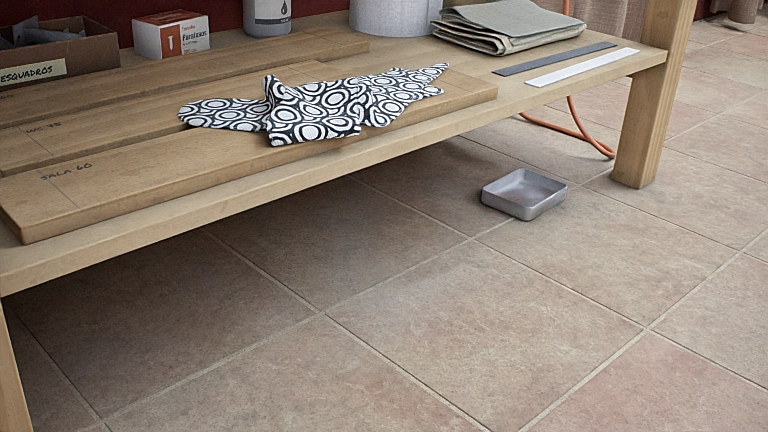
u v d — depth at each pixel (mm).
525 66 1083
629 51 1188
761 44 2350
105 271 1026
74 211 609
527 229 1190
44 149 712
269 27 1139
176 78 914
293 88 830
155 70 938
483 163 1410
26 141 727
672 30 1202
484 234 1169
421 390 845
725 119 1700
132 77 910
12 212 601
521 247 1139
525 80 1031
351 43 1088
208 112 808
